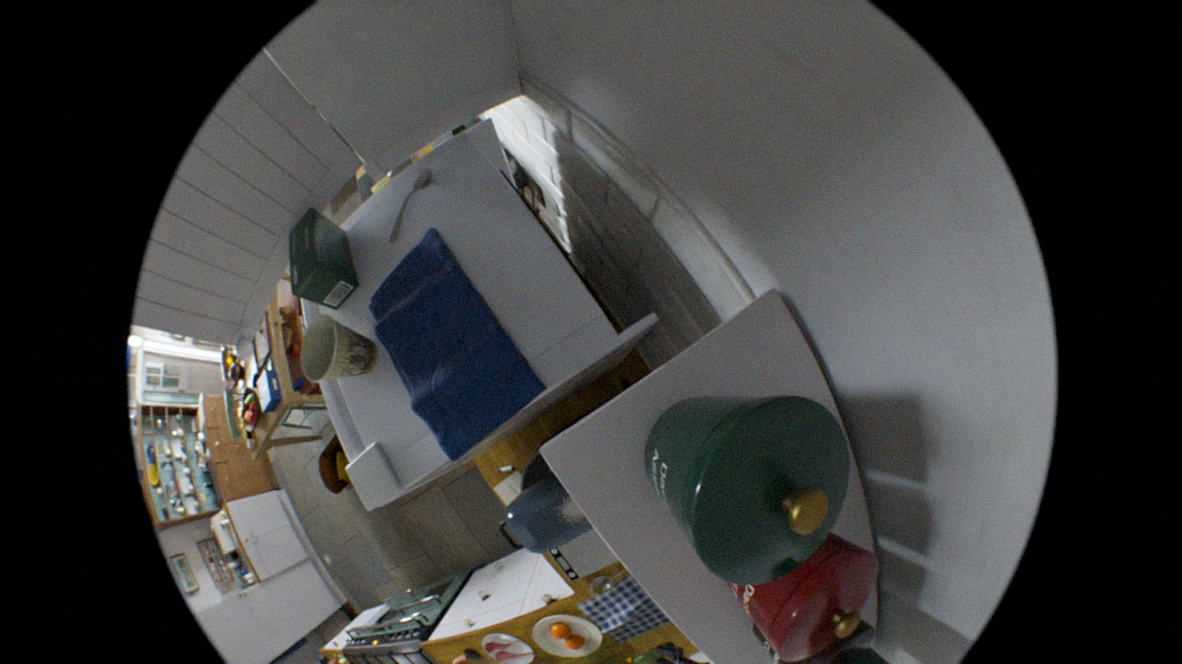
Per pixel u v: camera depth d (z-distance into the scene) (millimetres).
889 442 155
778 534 90
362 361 280
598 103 238
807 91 71
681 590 192
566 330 316
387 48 115
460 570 1636
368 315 318
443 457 307
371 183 849
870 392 164
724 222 228
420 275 317
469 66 225
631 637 754
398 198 330
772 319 207
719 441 97
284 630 605
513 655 732
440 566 1636
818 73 55
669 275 384
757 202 177
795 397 97
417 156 861
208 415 905
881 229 93
